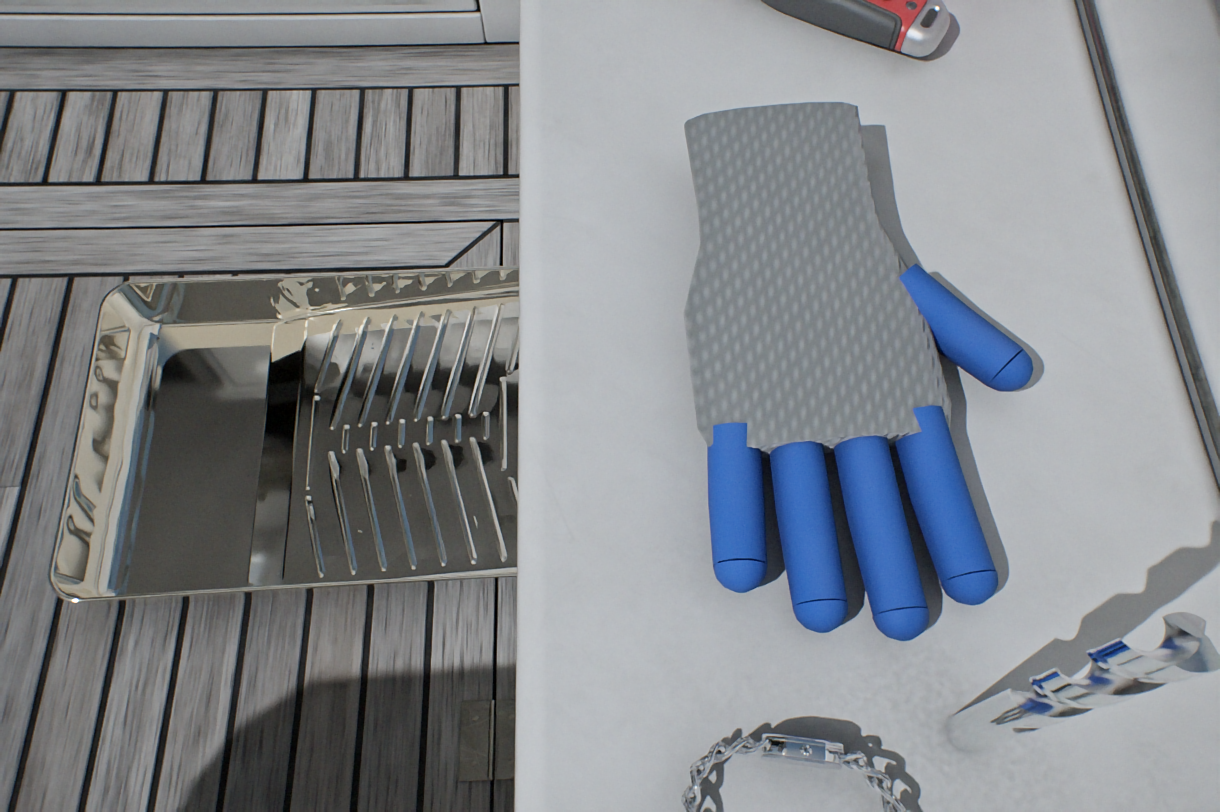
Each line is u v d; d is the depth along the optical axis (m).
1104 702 0.245
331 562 0.853
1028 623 0.360
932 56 0.470
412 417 0.900
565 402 0.398
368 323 0.946
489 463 0.872
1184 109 0.454
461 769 0.797
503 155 1.050
